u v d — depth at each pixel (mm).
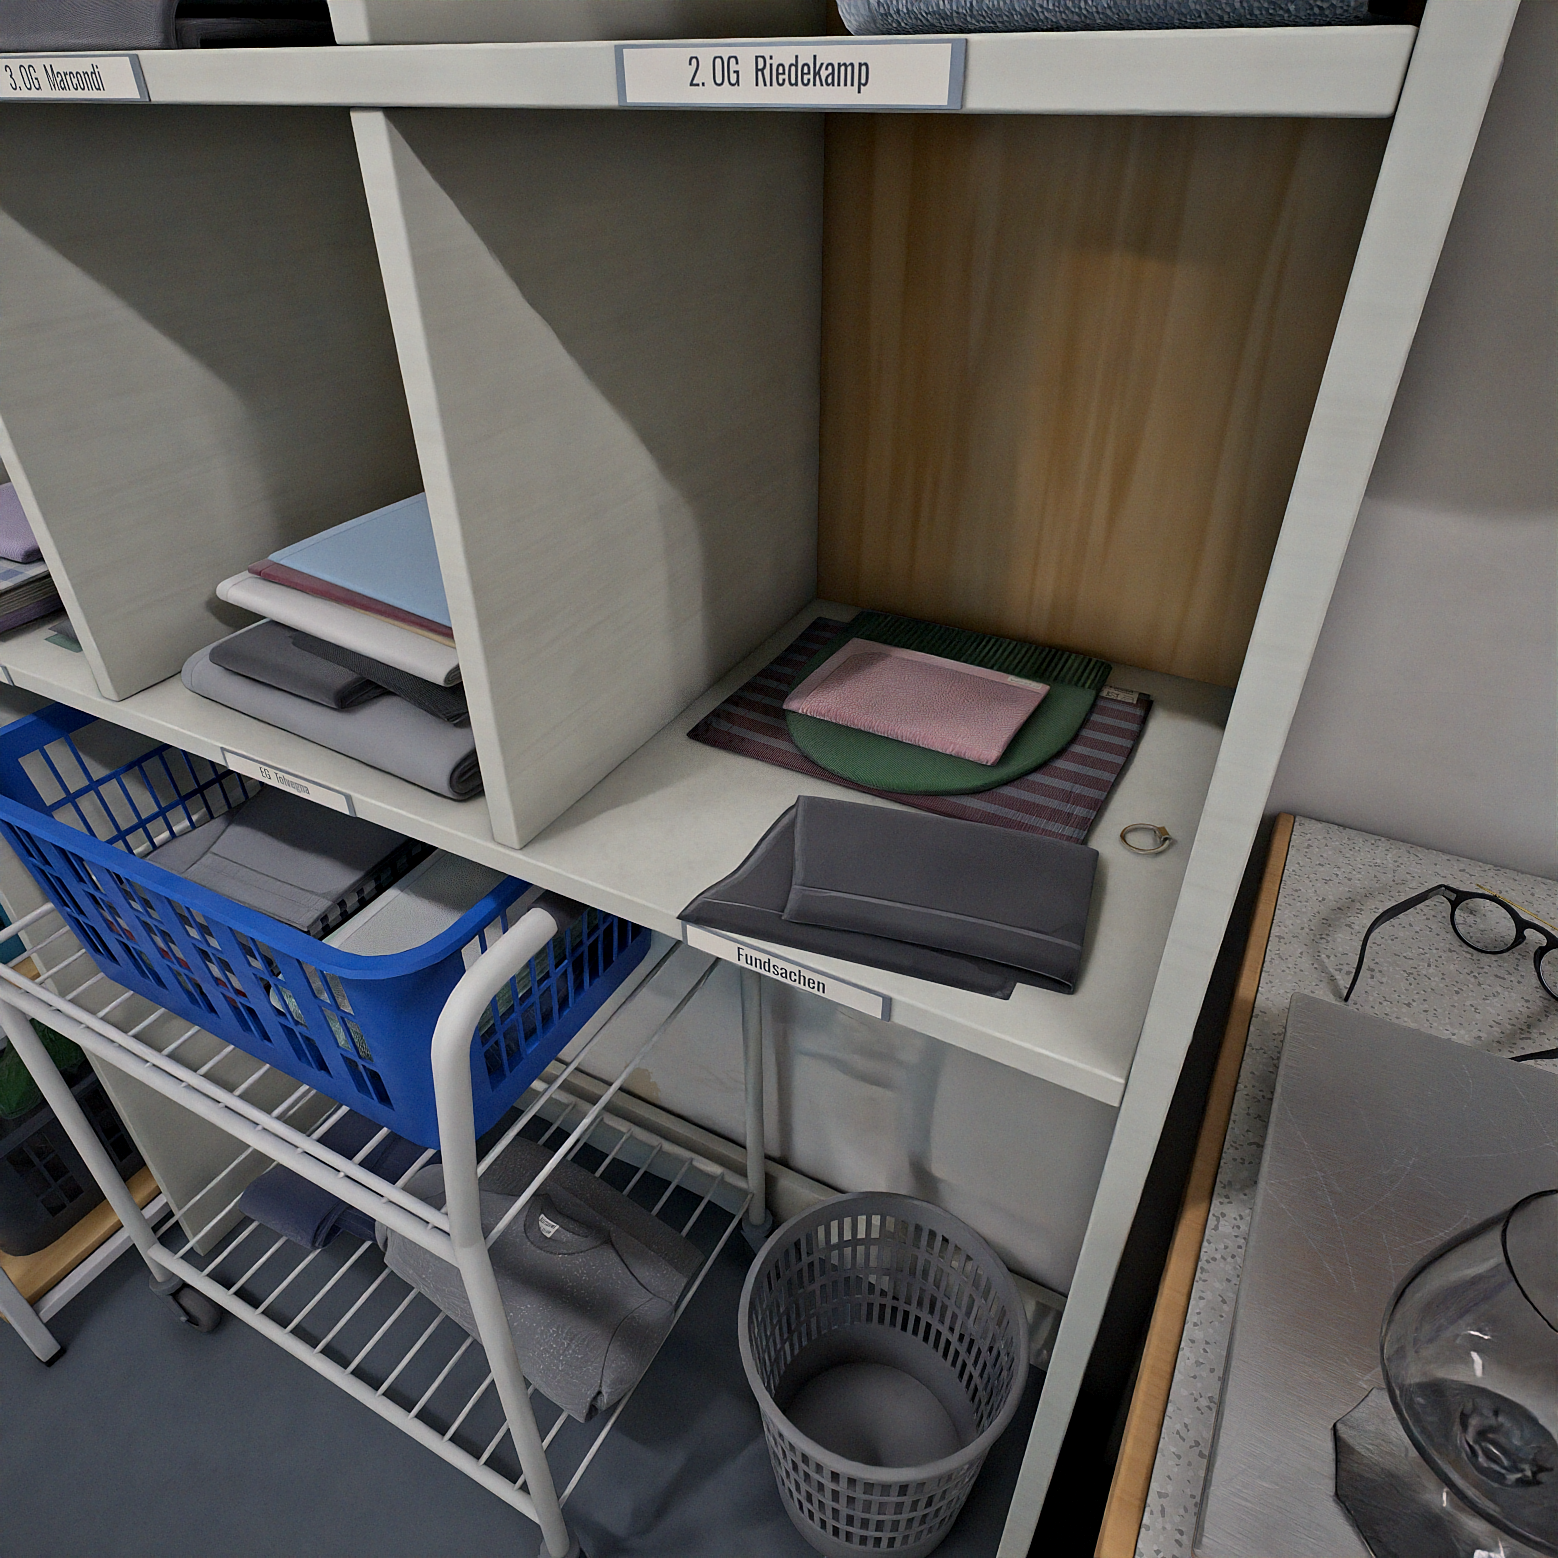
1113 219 640
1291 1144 495
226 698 720
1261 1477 380
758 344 689
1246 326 634
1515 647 663
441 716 651
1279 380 640
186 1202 1389
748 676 771
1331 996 633
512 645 550
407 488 930
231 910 737
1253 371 645
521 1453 932
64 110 623
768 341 700
